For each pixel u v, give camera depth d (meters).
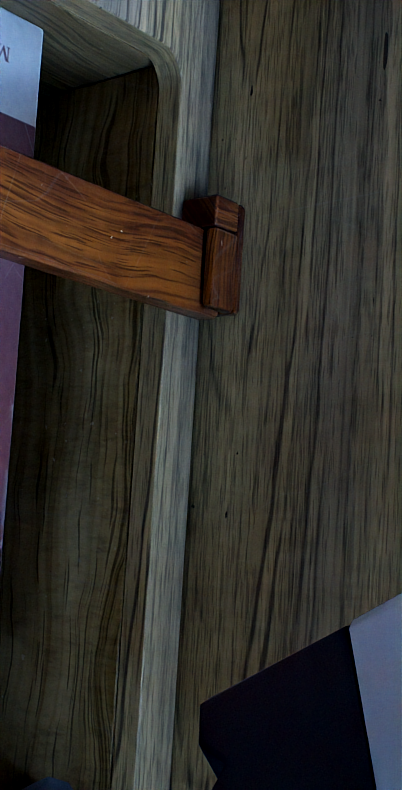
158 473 0.477
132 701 0.470
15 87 0.466
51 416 0.523
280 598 0.457
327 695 0.059
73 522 0.505
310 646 0.063
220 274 0.477
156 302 0.463
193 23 0.499
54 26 0.476
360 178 0.455
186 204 0.488
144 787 0.468
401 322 0.434
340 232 0.458
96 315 0.511
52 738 0.498
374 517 0.432
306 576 0.450
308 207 0.470
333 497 0.446
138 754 0.465
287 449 0.463
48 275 0.536
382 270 0.443
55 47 0.496
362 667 0.059
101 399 0.503
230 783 0.058
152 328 0.487
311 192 0.470
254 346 0.481
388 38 0.453
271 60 0.493
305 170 0.474
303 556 0.452
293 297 0.470
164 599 0.479
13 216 0.400
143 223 0.452
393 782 0.052
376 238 0.446
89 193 0.429
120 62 0.506
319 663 0.061
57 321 0.528
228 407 0.486
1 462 0.457
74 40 0.488
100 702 0.482
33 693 0.510
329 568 0.443
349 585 0.436
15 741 0.514
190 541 0.492
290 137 0.481
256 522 0.469
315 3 0.480
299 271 0.470
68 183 0.421
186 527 0.494
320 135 0.471
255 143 0.494
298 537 0.454
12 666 0.521
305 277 0.467
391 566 0.425
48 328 0.532
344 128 0.463
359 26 0.464
